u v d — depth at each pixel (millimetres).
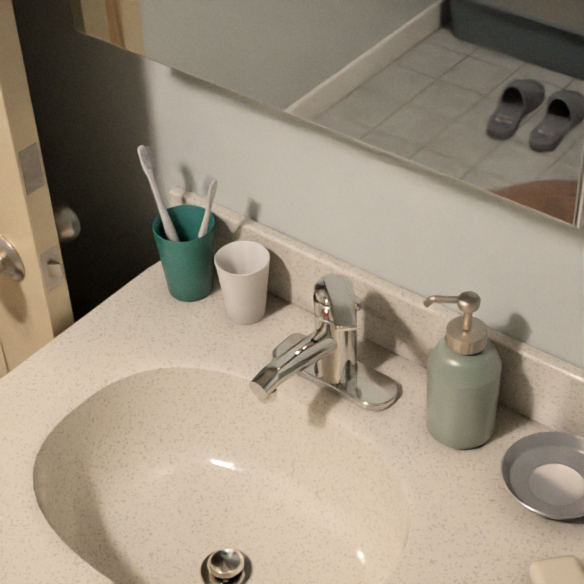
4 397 1447
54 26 1580
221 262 1505
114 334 1521
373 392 1416
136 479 1509
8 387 1459
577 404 1331
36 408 1432
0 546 1286
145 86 1531
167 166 1590
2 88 1321
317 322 1386
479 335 1287
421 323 1417
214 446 1526
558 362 1328
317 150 1400
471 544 1266
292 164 1439
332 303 1324
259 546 1447
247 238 1534
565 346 1323
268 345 1497
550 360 1330
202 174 1554
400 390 1432
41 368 1481
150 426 1515
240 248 1513
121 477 1504
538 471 1328
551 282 1287
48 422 1415
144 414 1506
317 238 1482
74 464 1456
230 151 1496
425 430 1385
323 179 1420
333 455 1432
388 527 1382
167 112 1531
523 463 1332
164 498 1499
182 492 1505
